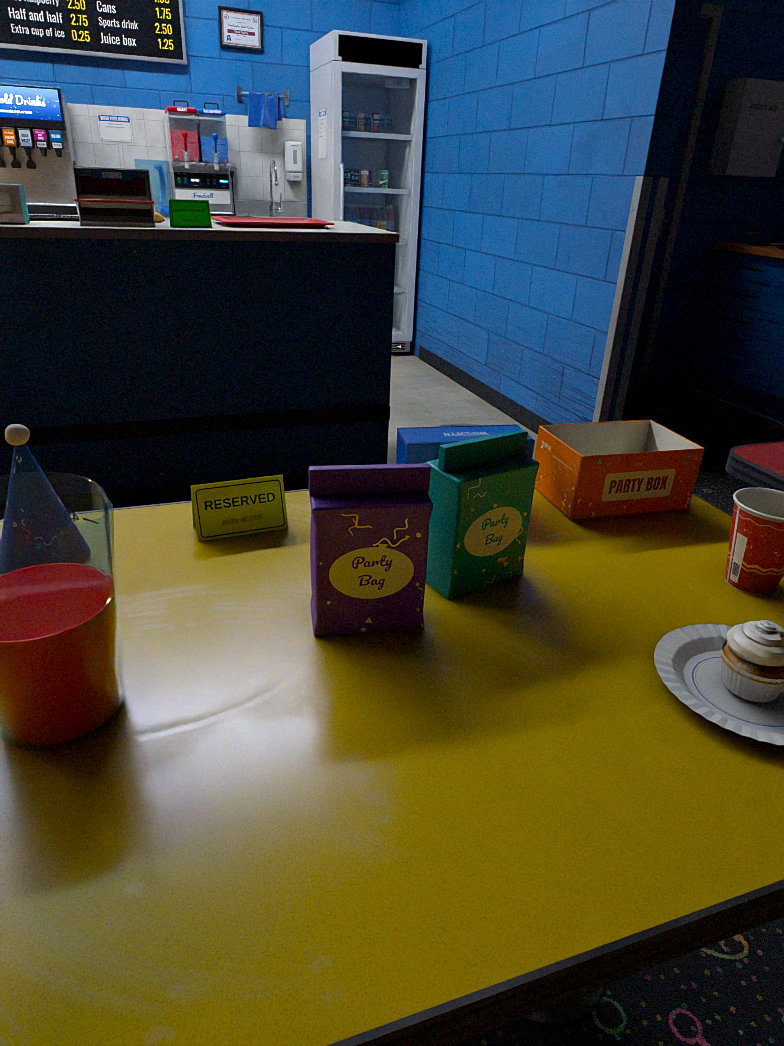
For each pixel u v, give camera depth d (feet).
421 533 2.222
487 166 12.408
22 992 1.301
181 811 1.683
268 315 8.031
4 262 6.945
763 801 1.782
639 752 1.921
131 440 8.141
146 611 2.439
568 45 9.828
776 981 3.746
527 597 2.621
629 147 8.892
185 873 1.535
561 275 10.640
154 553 2.810
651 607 2.593
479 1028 1.367
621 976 1.476
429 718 2.009
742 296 13.224
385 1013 1.294
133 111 14.490
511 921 1.465
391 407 12.928
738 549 2.670
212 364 8.065
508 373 12.558
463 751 1.898
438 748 1.904
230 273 7.694
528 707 2.068
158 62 14.287
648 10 8.308
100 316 7.451
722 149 12.576
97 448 8.052
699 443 11.764
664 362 14.600
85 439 7.918
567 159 10.158
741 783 1.834
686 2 7.947
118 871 1.533
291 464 8.955
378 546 2.215
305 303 8.111
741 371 13.451
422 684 2.144
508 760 1.875
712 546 3.061
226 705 2.025
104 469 8.185
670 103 8.412
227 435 8.501
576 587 2.701
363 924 1.446
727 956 3.859
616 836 1.668
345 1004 1.305
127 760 1.822
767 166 12.789
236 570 2.715
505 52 11.408
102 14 13.540
